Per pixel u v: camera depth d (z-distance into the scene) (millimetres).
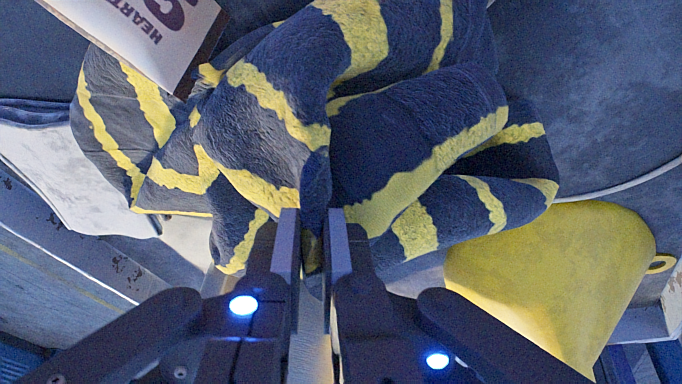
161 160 167
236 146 122
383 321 81
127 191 207
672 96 176
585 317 232
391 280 332
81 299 2548
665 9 146
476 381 91
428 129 119
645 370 3160
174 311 80
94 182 218
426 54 125
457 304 86
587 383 68
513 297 250
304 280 132
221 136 122
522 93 181
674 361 1413
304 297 266
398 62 118
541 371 71
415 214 142
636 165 212
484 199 148
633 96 178
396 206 124
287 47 100
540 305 240
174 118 166
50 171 207
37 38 170
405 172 119
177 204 189
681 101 178
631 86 174
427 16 115
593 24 153
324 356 250
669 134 194
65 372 65
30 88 192
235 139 121
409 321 88
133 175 205
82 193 225
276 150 119
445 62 136
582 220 230
